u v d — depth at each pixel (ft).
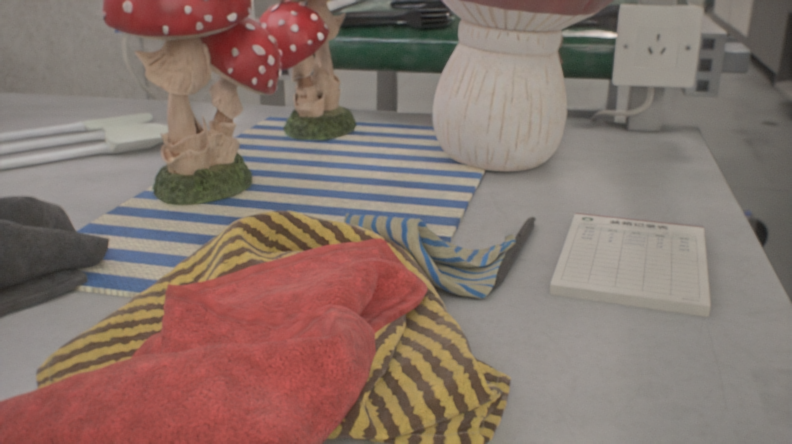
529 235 2.081
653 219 2.216
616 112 3.123
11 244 1.736
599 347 1.558
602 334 1.606
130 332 1.554
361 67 3.509
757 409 1.359
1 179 2.593
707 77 3.159
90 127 3.142
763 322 1.650
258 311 1.467
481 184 2.515
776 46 15.622
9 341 1.594
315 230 1.801
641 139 3.013
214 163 2.401
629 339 1.587
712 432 1.299
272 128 3.149
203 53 2.266
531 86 2.465
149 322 1.590
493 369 1.441
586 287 1.752
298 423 1.149
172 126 2.281
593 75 3.288
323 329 1.346
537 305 1.728
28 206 1.933
